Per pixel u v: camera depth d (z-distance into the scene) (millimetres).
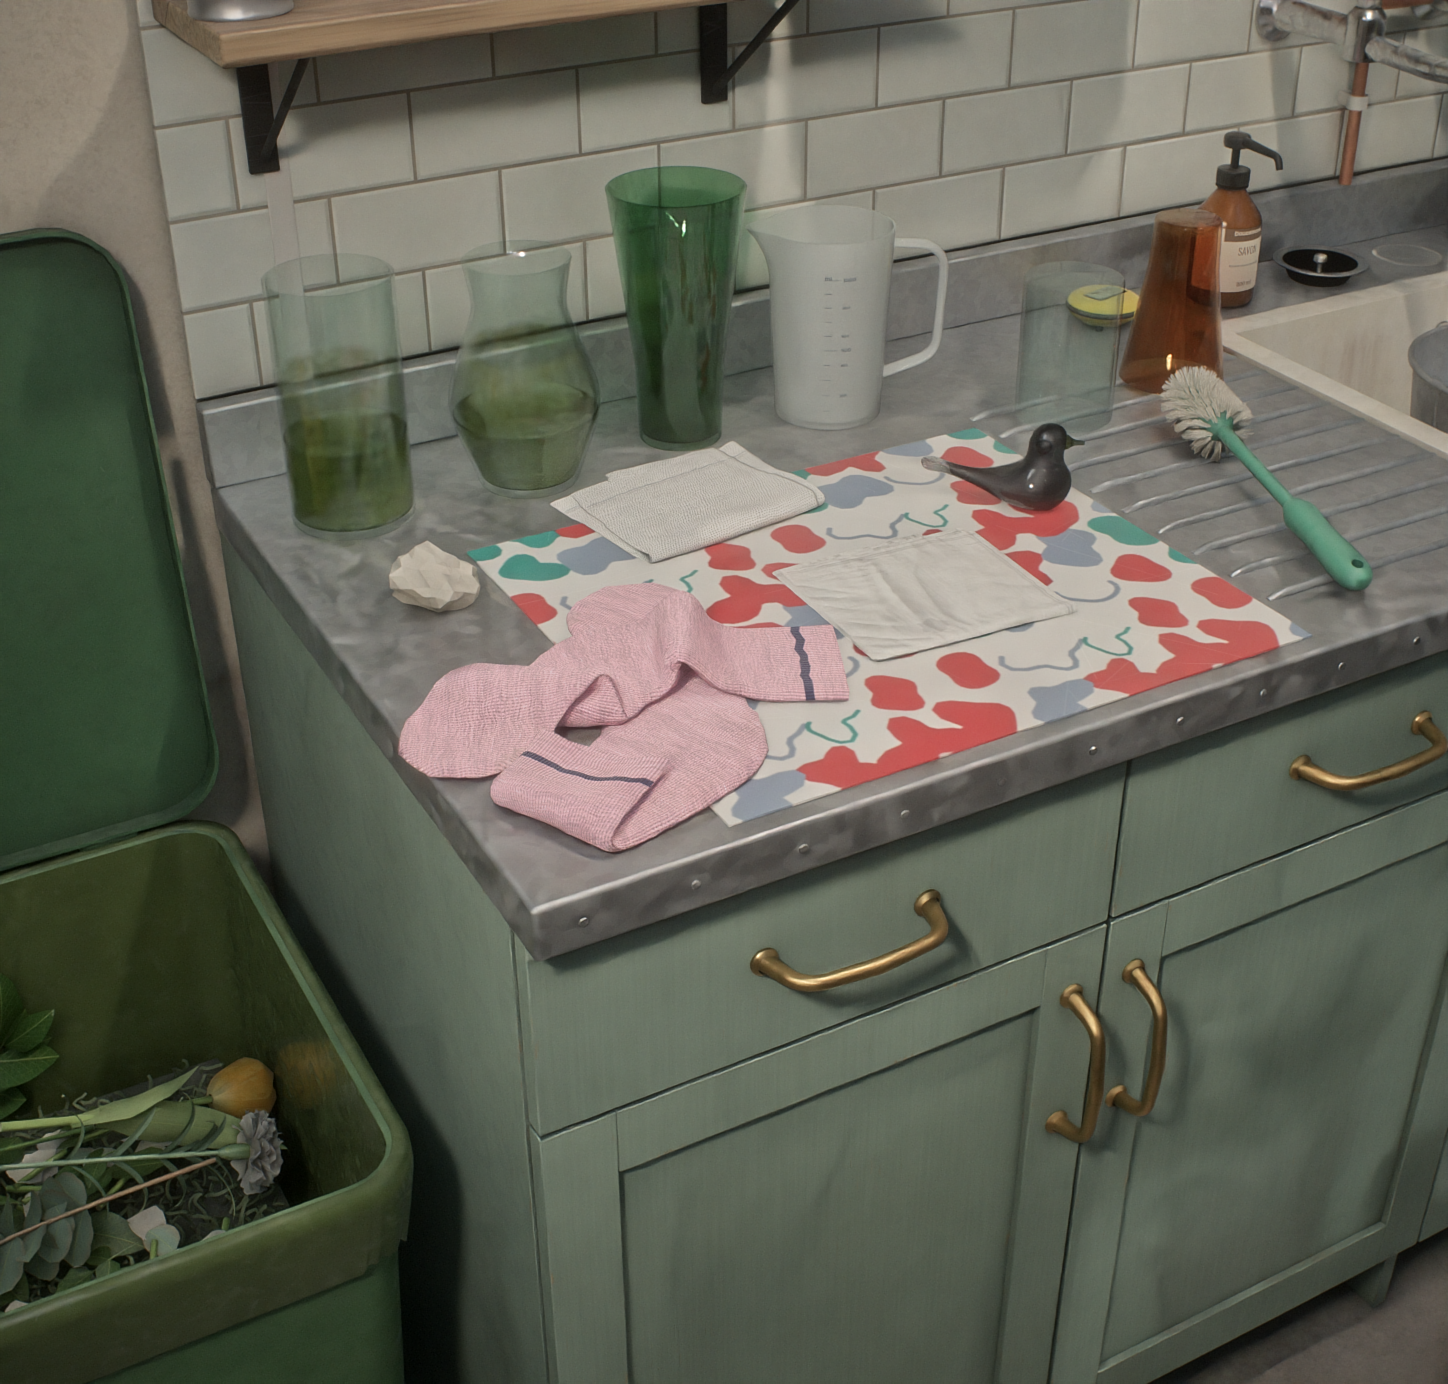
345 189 1565
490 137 1604
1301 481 1595
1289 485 1589
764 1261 1431
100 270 1495
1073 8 1822
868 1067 1372
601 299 1725
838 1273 1483
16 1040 1631
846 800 1209
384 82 1539
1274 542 1501
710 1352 1452
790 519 1539
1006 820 1320
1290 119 2017
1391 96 2072
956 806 1250
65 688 1593
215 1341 1311
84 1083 1716
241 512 1569
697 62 1662
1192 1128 1631
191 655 1635
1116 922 1433
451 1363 1681
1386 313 1965
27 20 1399
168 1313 1259
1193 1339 1789
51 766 1610
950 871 1317
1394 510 1547
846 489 1584
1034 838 1343
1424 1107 1798
